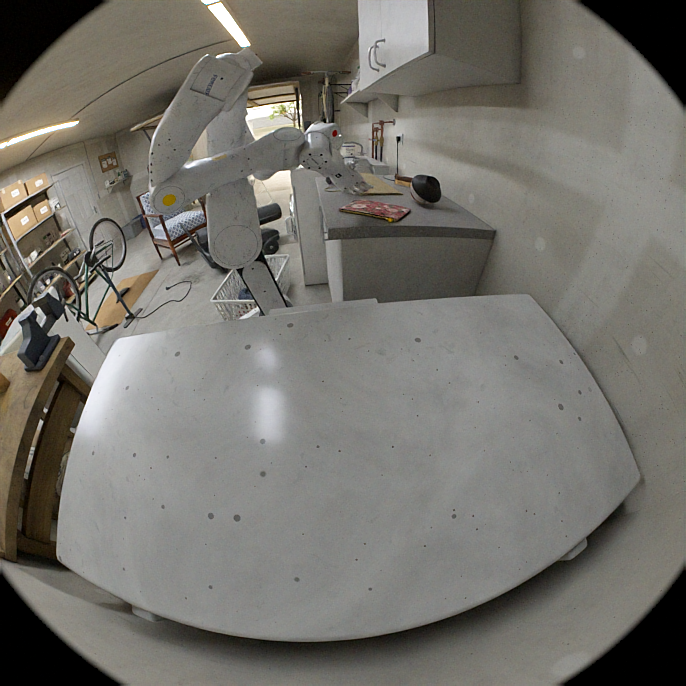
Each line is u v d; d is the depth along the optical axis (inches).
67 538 5.26
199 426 12.72
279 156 17.83
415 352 16.36
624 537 5.34
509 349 16.20
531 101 13.18
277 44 51.96
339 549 8.45
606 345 14.11
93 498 8.11
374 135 69.75
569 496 8.25
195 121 10.54
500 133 20.48
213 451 11.71
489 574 6.59
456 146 30.74
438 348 16.54
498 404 13.21
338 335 17.62
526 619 4.64
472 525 8.63
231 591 6.50
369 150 79.88
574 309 17.89
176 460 11.09
